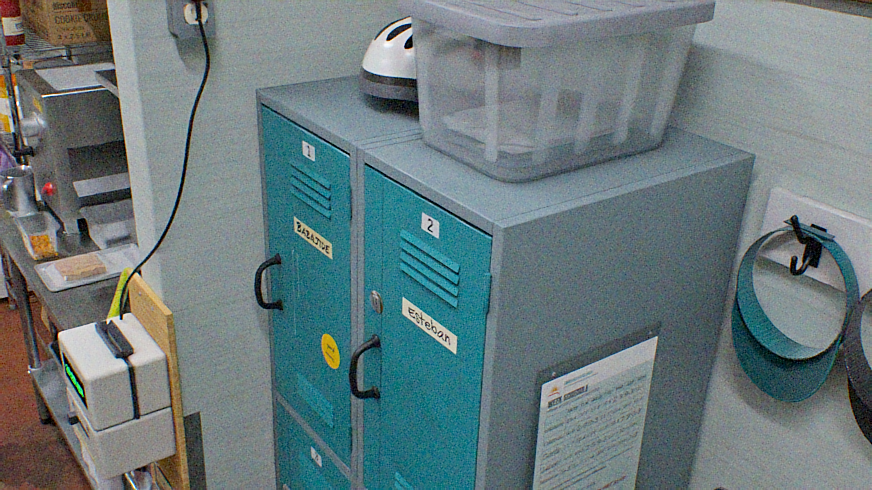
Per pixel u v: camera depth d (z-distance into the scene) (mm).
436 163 1122
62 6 3073
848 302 1102
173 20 1265
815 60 1118
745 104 1214
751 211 1245
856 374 1122
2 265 4111
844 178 1122
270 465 1729
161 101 1323
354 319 1296
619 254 1094
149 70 1295
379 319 1232
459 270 1038
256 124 1431
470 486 1131
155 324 1473
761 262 1251
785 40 1145
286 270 1460
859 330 1132
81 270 2649
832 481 1240
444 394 1132
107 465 1464
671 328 1232
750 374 1261
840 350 1183
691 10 1086
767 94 1184
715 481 1419
